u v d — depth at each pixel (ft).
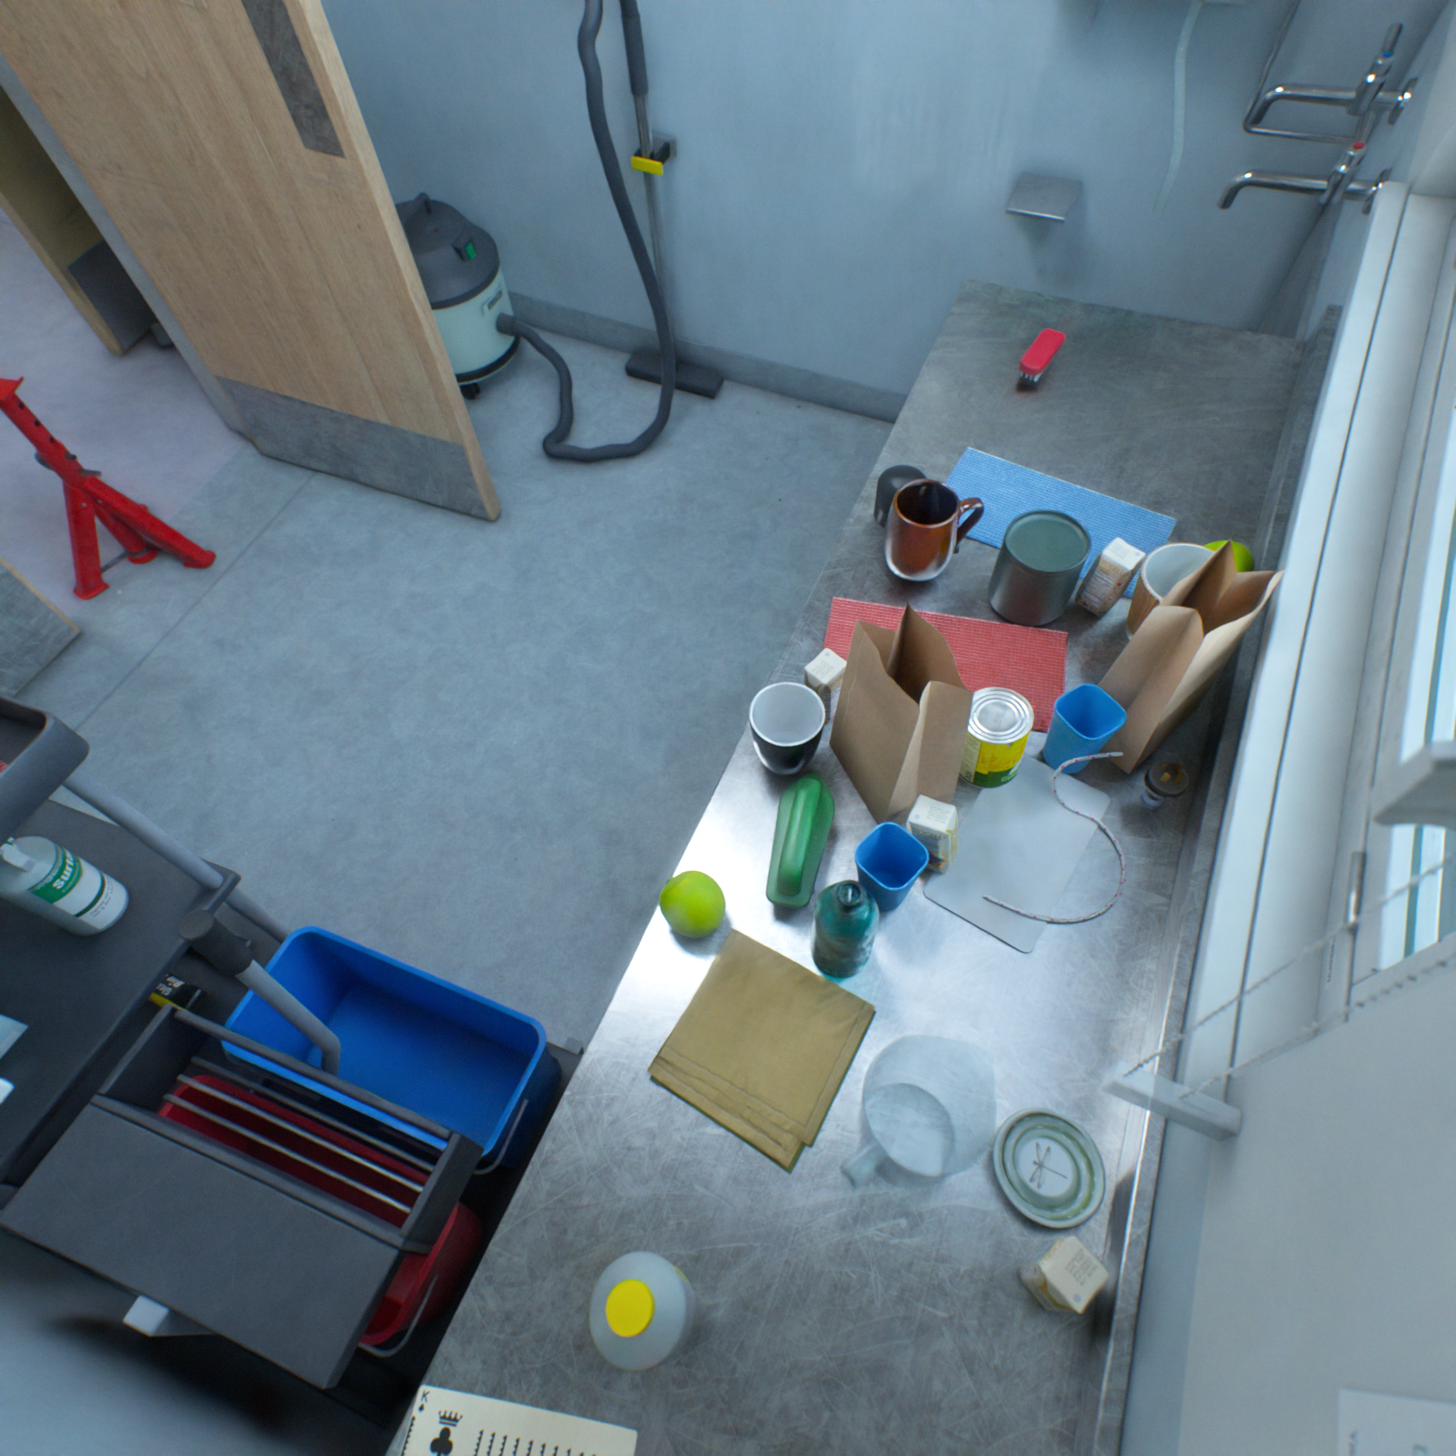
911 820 3.382
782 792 3.819
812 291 8.281
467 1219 4.840
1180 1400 2.354
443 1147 4.667
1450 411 3.426
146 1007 5.940
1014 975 3.421
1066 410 4.851
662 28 7.145
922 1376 2.864
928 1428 2.809
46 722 3.718
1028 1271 2.850
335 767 7.352
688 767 7.242
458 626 7.999
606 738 7.398
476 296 8.560
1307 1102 2.162
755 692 7.566
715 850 3.701
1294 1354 1.928
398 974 5.256
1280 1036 2.656
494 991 6.433
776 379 9.160
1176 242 6.897
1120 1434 2.638
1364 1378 1.705
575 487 8.764
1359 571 3.436
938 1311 2.937
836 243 7.856
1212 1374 2.231
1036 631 4.159
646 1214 3.085
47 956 4.788
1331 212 6.036
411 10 7.849
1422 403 3.712
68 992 4.695
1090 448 4.713
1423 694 2.857
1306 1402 1.849
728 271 8.459
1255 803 3.016
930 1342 2.901
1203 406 4.819
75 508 7.822
